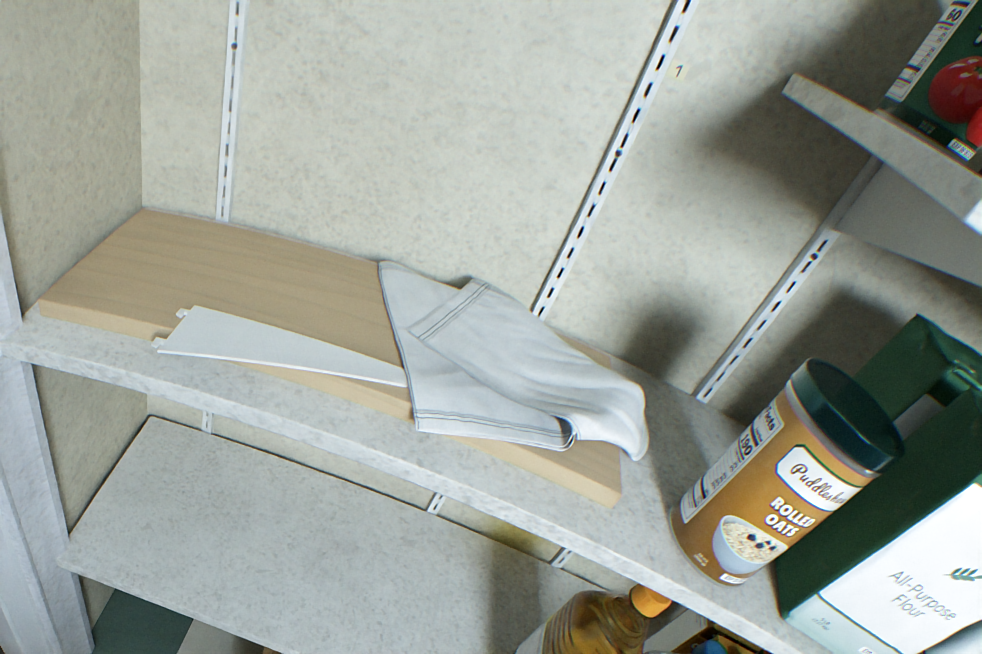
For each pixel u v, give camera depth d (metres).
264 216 0.594
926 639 0.303
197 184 0.586
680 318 0.469
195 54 0.450
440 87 0.400
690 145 0.334
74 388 0.694
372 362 0.458
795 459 0.291
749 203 0.343
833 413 0.253
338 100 0.448
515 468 0.441
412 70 0.396
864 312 0.345
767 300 0.397
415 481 0.447
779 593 0.397
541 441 0.428
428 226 0.528
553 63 0.337
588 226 0.439
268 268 0.524
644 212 0.406
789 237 0.343
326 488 0.886
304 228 0.589
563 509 0.424
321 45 0.405
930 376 0.251
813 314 0.380
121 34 0.423
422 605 0.800
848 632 0.349
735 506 0.350
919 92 0.162
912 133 0.176
